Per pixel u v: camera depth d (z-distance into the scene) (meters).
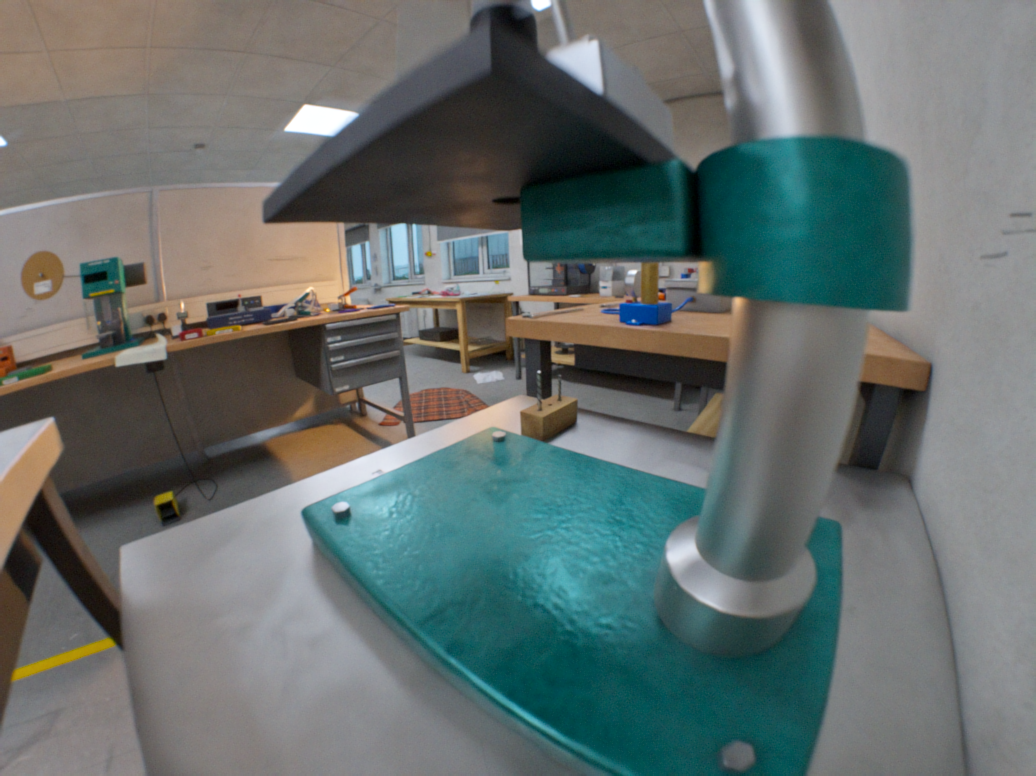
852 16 0.319
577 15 1.405
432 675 0.173
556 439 0.507
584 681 0.139
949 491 0.193
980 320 0.177
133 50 0.805
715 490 0.155
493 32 0.062
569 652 0.158
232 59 1.299
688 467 0.407
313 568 0.260
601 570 0.218
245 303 1.624
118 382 1.345
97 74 0.799
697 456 0.430
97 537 0.948
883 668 0.112
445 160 0.129
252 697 0.133
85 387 1.191
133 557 0.221
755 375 0.128
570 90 0.086
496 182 0.168
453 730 0.136
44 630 0.404
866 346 0.382
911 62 0.194
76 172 1.635
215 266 1.691
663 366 0.746
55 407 1.047
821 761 0.075
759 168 0.095
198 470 1.675
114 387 1.328
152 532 1.096
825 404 0.111
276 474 1.706
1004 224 0.122
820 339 0.106
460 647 0.163
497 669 0.149
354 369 1.774
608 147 0.117
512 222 0.309
